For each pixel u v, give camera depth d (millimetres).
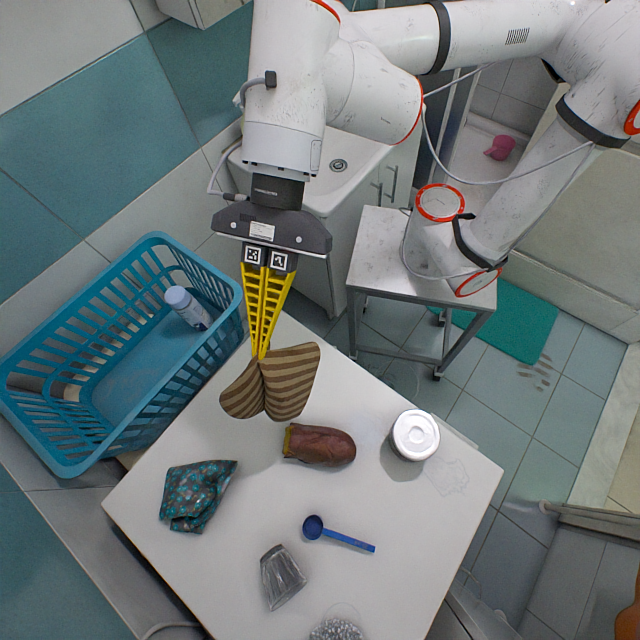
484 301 932
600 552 1059
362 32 397
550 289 1663
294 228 354
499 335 1671
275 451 697
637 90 441
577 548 1160
